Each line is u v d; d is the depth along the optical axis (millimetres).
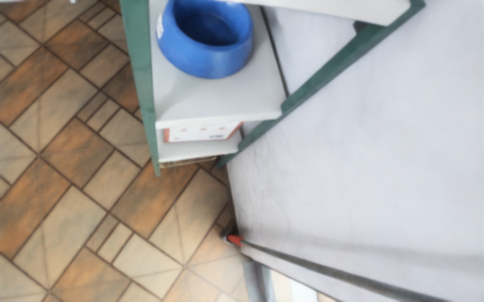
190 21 406
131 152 886
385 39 236
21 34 860
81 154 834
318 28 338
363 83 278
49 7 917
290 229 507
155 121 351
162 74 377
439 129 197
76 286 735
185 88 382
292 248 507
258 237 697
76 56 905
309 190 425
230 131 605
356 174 311
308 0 162
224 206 935
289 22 407
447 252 198
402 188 243
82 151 838
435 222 209
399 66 227
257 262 864
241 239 714
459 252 187
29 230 731
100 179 835
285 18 416
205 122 398
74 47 911
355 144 306
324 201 386
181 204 894
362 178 301
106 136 873
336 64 276
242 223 828
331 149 355
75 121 853
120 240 809
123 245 808
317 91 341
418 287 228
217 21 421
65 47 900
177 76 383
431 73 196
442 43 181
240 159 768
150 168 892
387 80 244
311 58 367
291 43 413
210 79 398
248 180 722
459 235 186
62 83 868
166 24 346
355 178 313
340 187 345
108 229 806
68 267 741
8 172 749
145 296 788
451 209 193
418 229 227
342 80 312
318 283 421
